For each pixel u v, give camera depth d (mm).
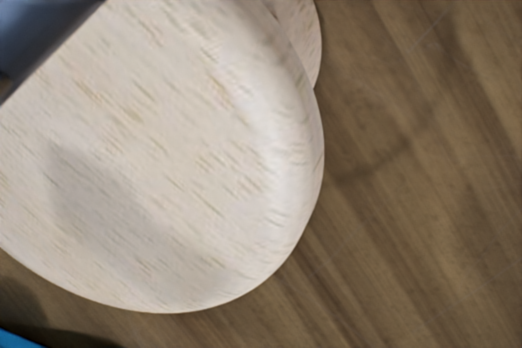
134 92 172
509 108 216
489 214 236
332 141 239
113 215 192
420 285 258
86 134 181
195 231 188
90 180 188
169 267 197
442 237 246
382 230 251
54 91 178
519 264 242
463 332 263
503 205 233
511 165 225
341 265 264
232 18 163
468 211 238
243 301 287
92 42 168
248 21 165
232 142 172
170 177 181
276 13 198
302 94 174
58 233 203
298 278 273
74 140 183
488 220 237
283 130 170
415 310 265
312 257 266
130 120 176
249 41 164
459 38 210
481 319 258
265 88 166
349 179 245
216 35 162
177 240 191
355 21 217
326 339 284
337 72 227
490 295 252
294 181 177
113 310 312
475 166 229
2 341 333
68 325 326
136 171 183
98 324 320
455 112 222
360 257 260
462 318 260
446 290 256
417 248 251
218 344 303
